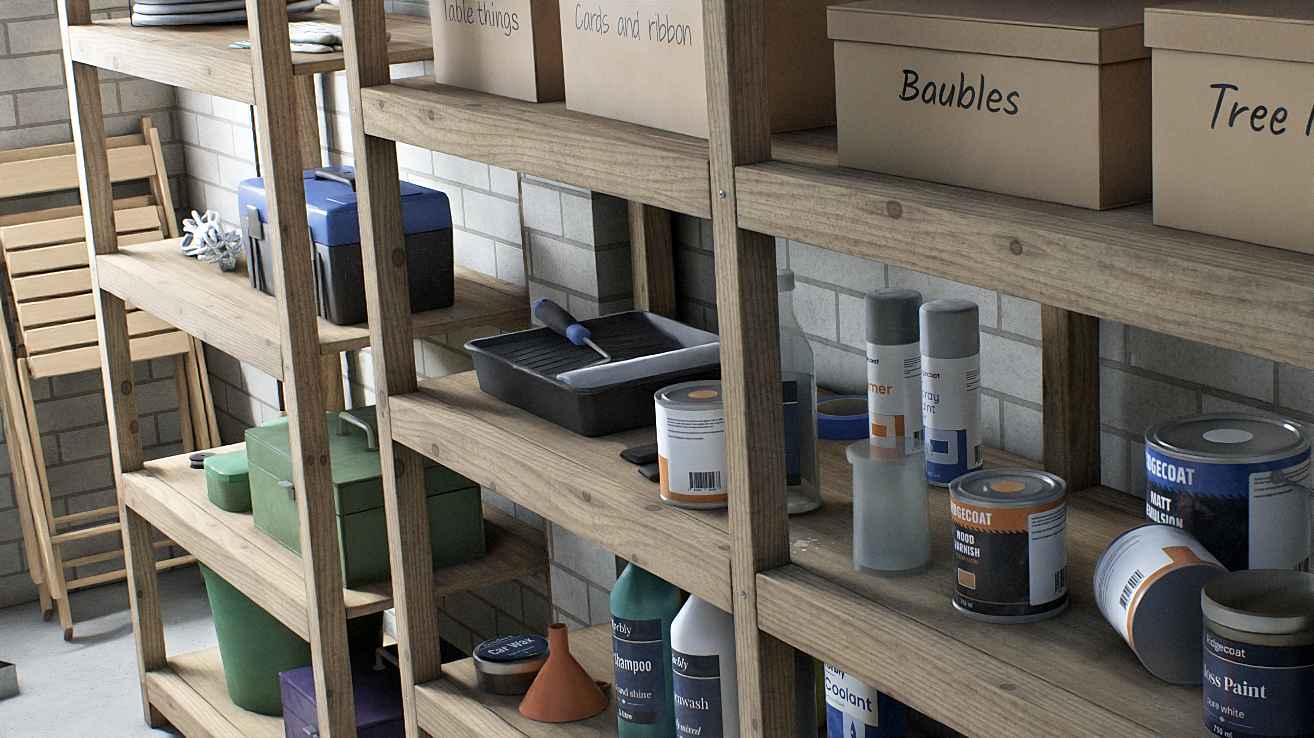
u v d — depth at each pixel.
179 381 5.093
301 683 3.836
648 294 3.261
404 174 4.095
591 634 3.331
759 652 2.342
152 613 4.363
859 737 2.795
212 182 5.002
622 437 2.822
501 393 3.016
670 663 2.895
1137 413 2.494
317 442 3.424
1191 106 1.768
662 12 2.427
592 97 2.608
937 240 1.955
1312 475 2.283
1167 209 1.811
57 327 4.850
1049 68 1.914
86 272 4.902
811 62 2.406
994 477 2.198
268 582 3.650
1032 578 2.132
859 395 2.851
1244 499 2.080
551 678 3.044
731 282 2.260
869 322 2.599
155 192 5.071
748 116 2.219
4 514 5.094
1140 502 2.463
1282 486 2.085
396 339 3.076
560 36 2.736
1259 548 2.092
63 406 5.116
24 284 4.839
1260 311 1.637
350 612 3.502
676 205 2.328
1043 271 1.839
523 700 3.074
